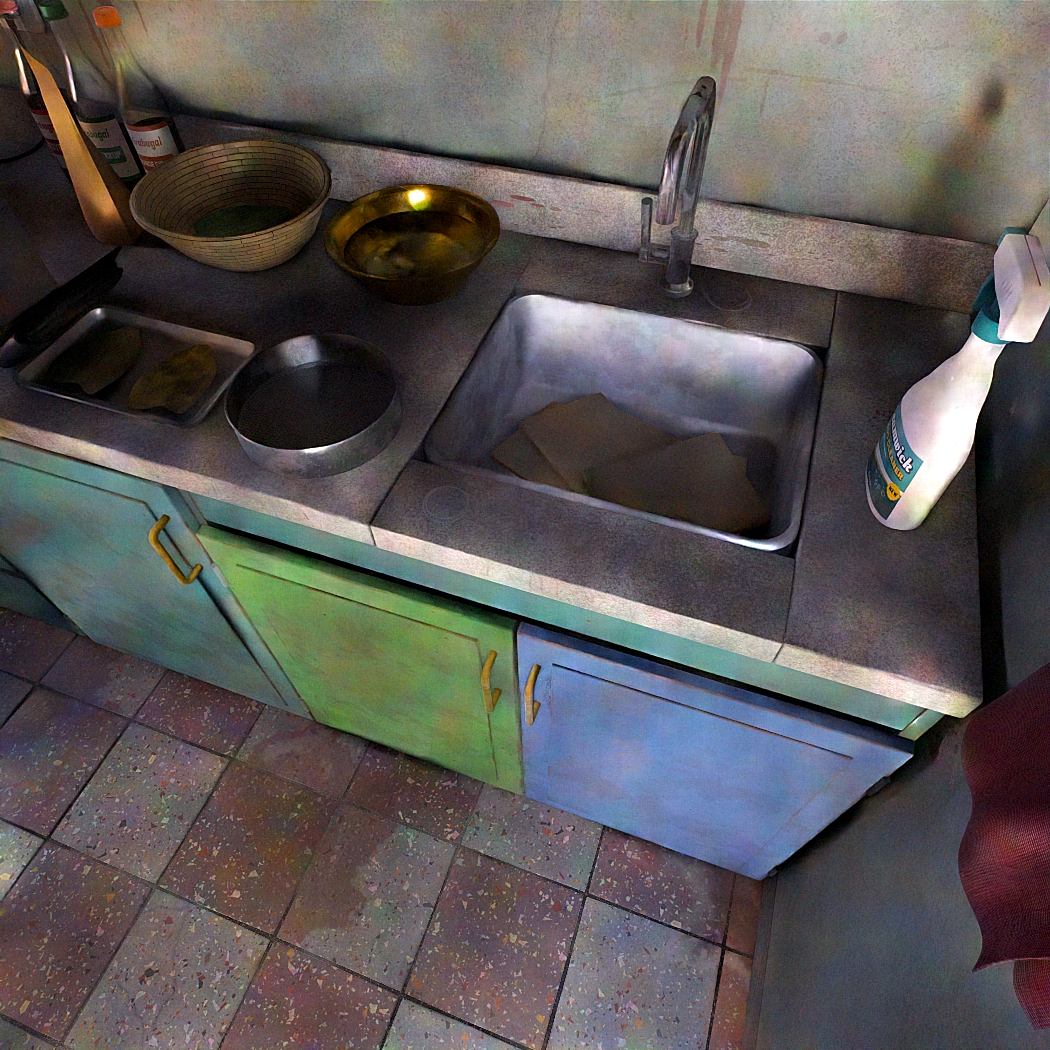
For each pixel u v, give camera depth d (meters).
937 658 0.635
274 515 0.788
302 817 1.377
